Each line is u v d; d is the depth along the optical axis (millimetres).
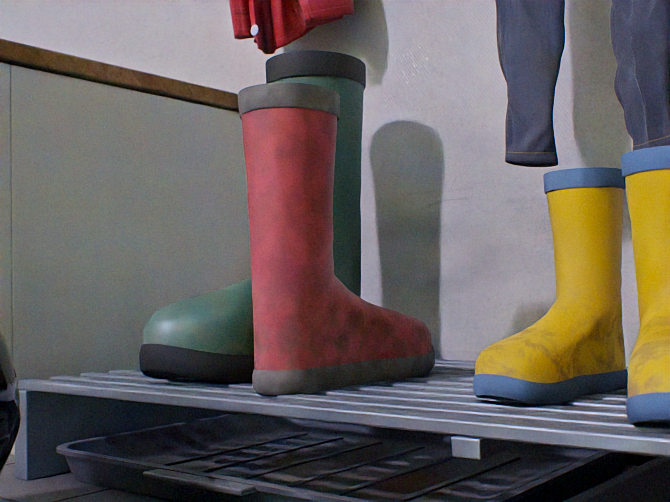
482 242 943
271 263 659
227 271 1106
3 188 868
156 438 915
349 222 898
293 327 656
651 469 652
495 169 934
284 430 1057
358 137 916
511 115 791
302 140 662
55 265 910
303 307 661
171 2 1321
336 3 985
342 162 891
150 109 1022
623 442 435
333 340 685
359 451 907
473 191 952
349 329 707
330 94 681
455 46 972
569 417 499
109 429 896
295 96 658
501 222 928
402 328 752
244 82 1206
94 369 941
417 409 565
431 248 988
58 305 910
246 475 787
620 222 635
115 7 1421
